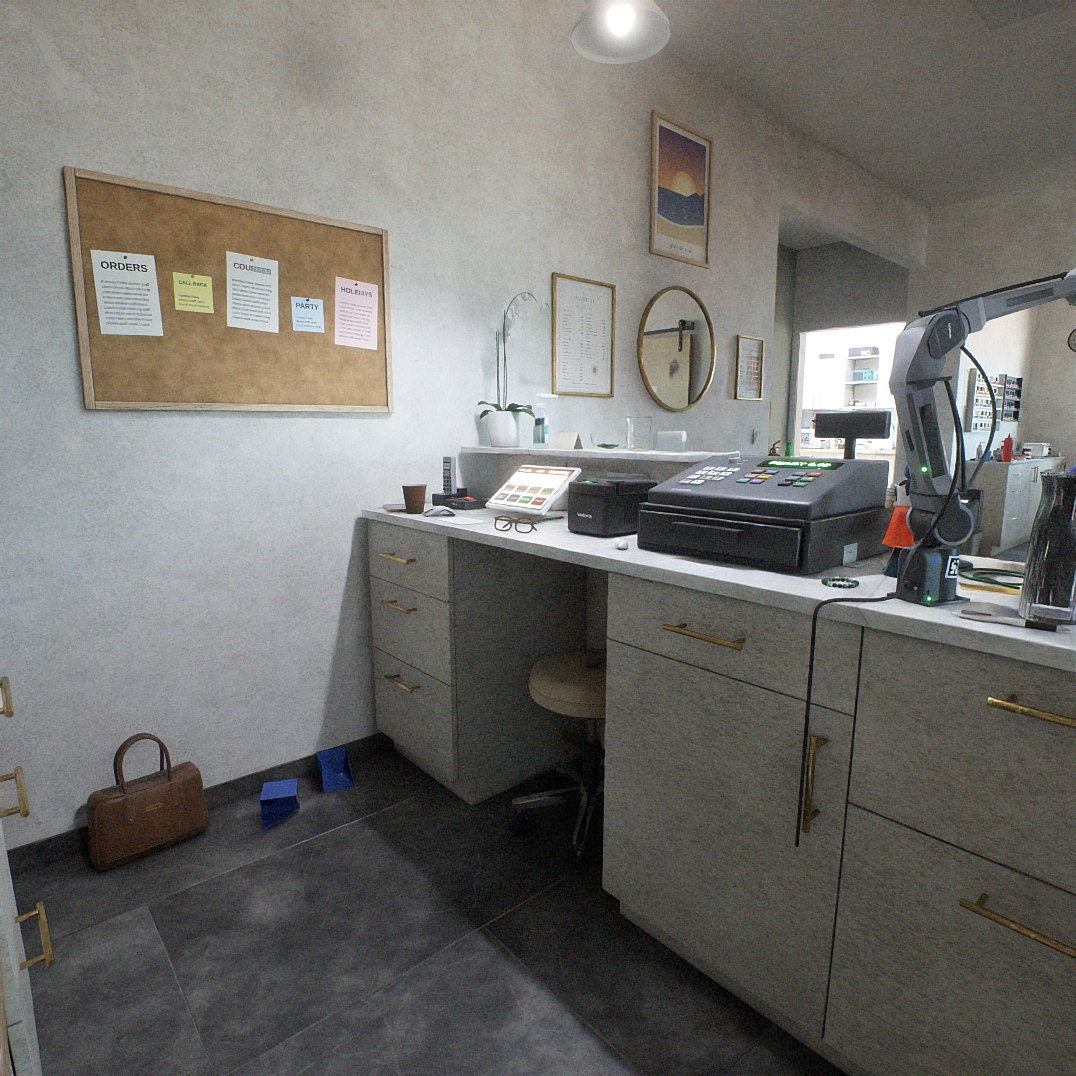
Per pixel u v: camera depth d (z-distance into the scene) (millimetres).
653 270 3069
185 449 1874
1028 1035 887
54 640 1720
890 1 2571
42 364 1631
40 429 1646
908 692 969
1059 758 832
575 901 1637
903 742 982
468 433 2505
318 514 2158
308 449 2110
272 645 2110
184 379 1837
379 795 2118
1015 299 946
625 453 1853
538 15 2473
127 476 1787
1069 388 7243
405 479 2353
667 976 1405
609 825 1494
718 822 1260
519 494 1988
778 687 1133
